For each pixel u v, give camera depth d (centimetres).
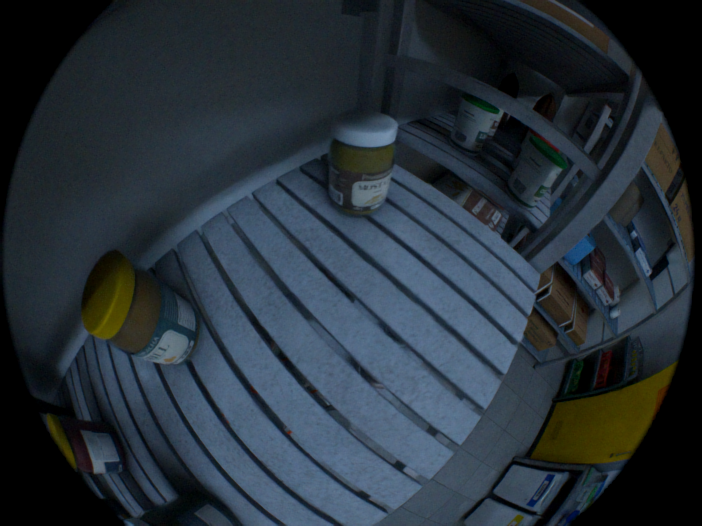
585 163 12.8
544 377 123.9
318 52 21.2
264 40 15.2
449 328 21.8
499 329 21.7
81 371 10.6
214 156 22.8
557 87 49.5
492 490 69.5
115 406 10.9
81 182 8.7
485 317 22.8
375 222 29.2
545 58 22.5
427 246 26.8
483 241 28.0
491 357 19.1
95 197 11.4
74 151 6.0
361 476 12.6
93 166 9.4
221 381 16.8
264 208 30.4
